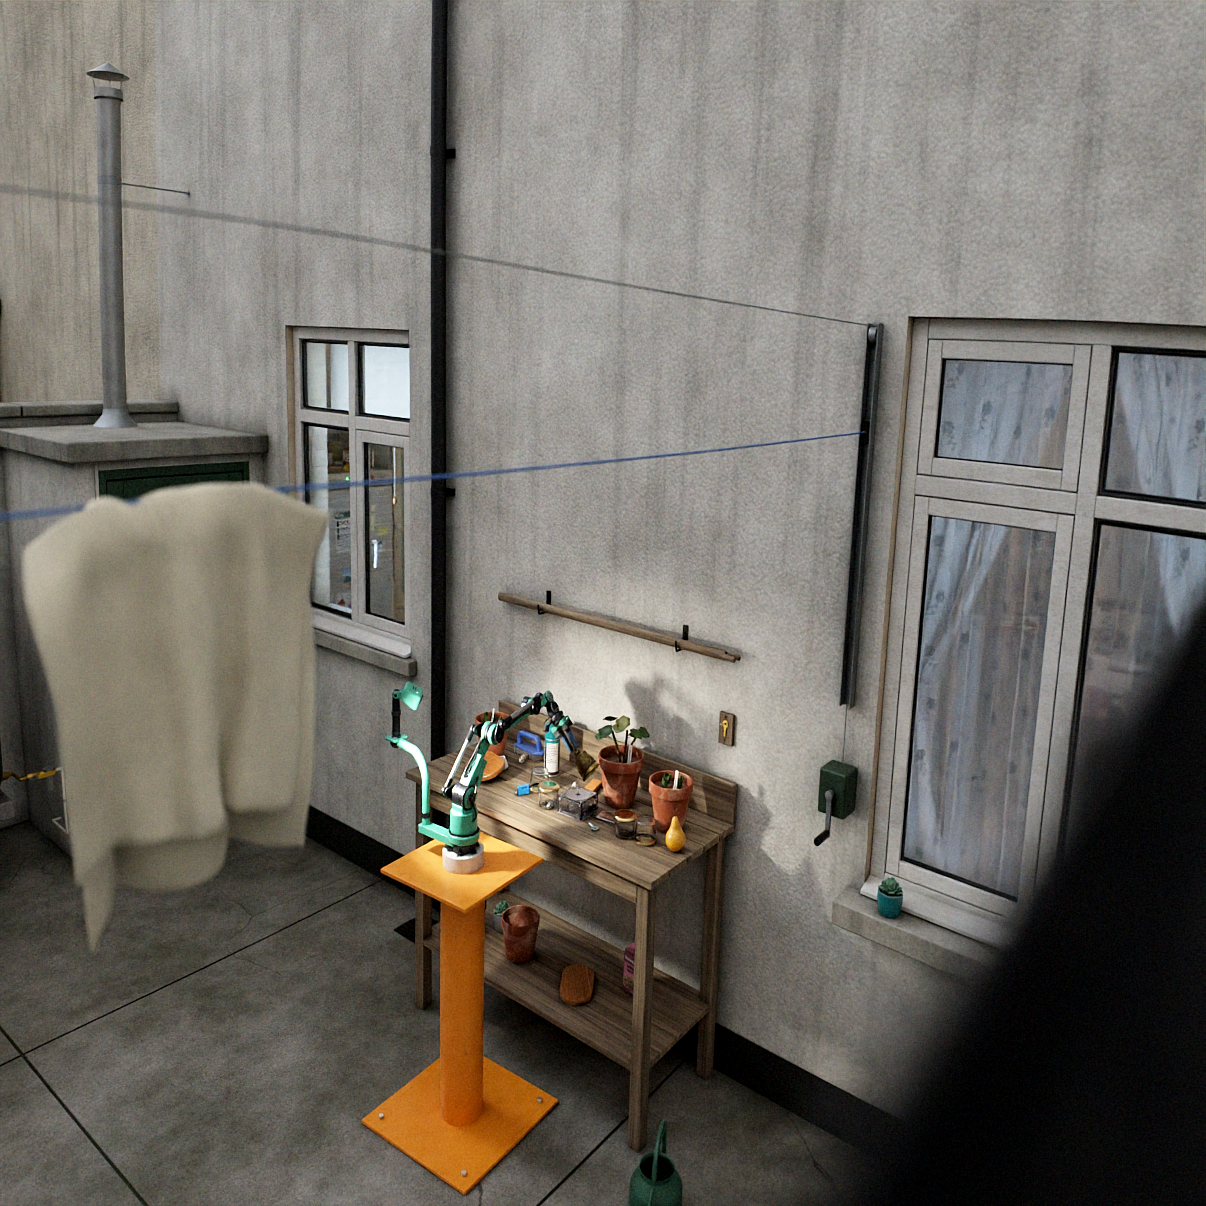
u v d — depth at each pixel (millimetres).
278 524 1352
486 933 3977
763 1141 3385
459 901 3050
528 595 4079
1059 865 171
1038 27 2636
